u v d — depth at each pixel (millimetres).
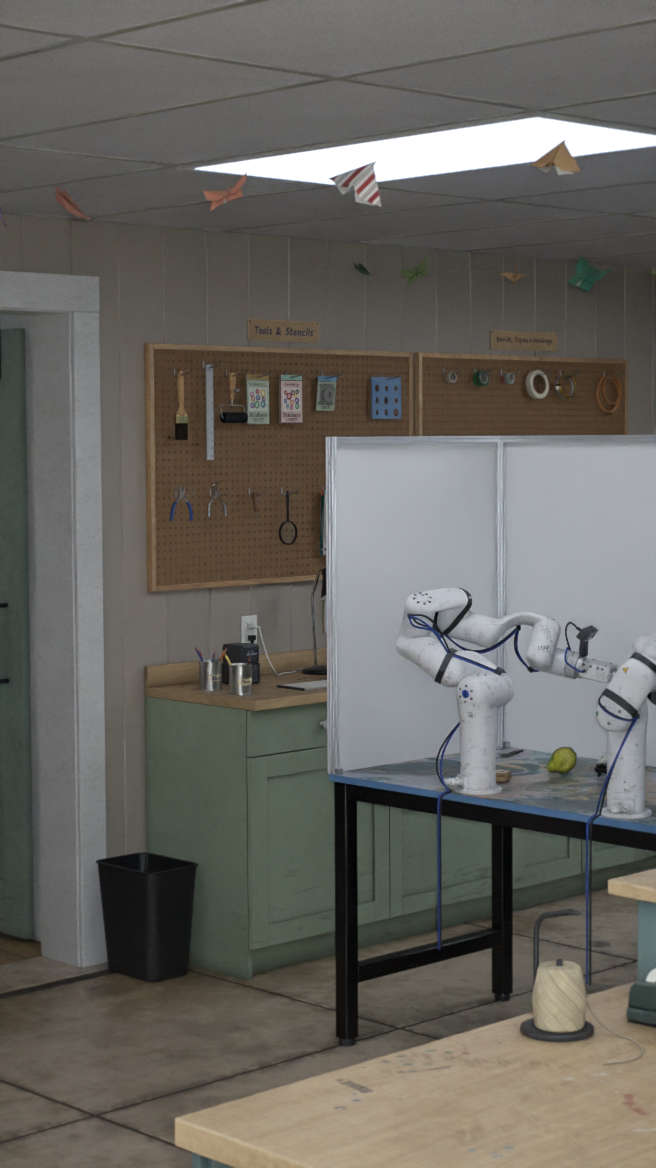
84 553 6797
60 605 6847
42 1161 5029
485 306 8113
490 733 5584
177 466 7046
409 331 7828
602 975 6729
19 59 3908
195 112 4557
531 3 3427
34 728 7189
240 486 7245
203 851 6821
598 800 5474
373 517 6017
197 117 4630
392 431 7752
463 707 5585
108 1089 5582
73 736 6831
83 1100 5490
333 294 7548
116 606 6923
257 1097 2571
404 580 6117
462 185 5911
